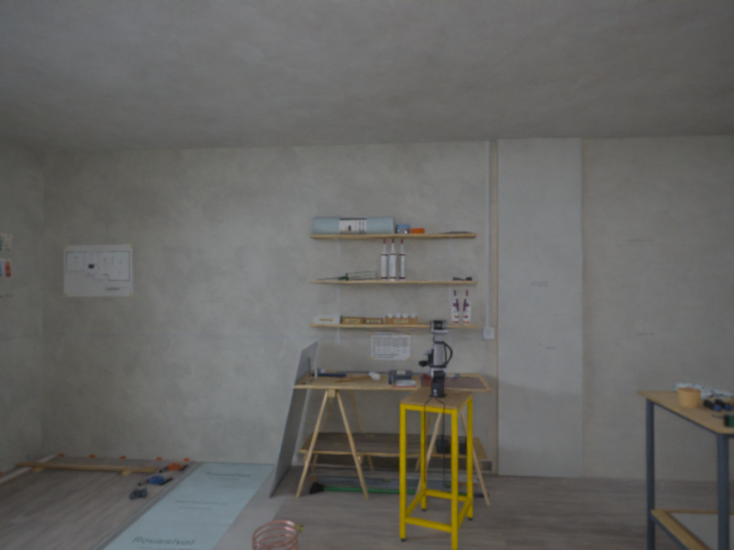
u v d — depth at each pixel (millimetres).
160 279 3942
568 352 3585
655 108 3012
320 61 2381
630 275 3595
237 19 2003
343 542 2683
